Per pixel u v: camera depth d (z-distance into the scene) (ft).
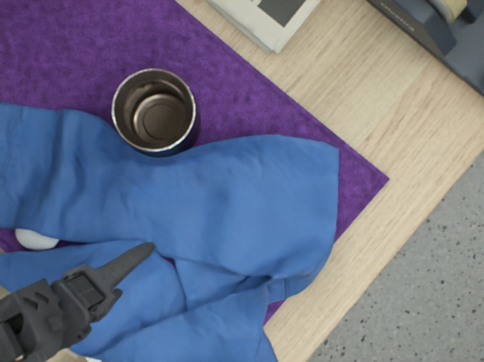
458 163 3.729
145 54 3.732
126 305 3.674
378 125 3.736
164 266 3.673
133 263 3.058
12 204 3.688
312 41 3.752
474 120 3.738
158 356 3.619
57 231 3.610
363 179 3.710
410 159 3.730
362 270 3.707
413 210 3.719
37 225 3.595
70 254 3.622
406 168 3.728
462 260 6.528
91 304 2.968
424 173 3.727
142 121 3.667
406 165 3.728
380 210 3.719
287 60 3.748
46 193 3.622
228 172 3.696
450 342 6.499
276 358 3.679
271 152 3.687
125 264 3.051
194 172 3.702
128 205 3.666
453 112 3.740
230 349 3.613
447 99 3.742
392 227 3.716
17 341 2.841
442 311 6.509
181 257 3.651
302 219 3.675
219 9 3.745
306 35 3.753
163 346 3.623
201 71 3.729
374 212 3.718
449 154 3.731
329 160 3.664
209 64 3.731
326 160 3.666
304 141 3.662
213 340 3.625
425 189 3.724
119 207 3.665
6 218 3.683
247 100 3.724
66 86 3.724
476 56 3.698
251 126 3.719
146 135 3.665
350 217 3.703
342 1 3.761
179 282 3.677
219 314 3.605
